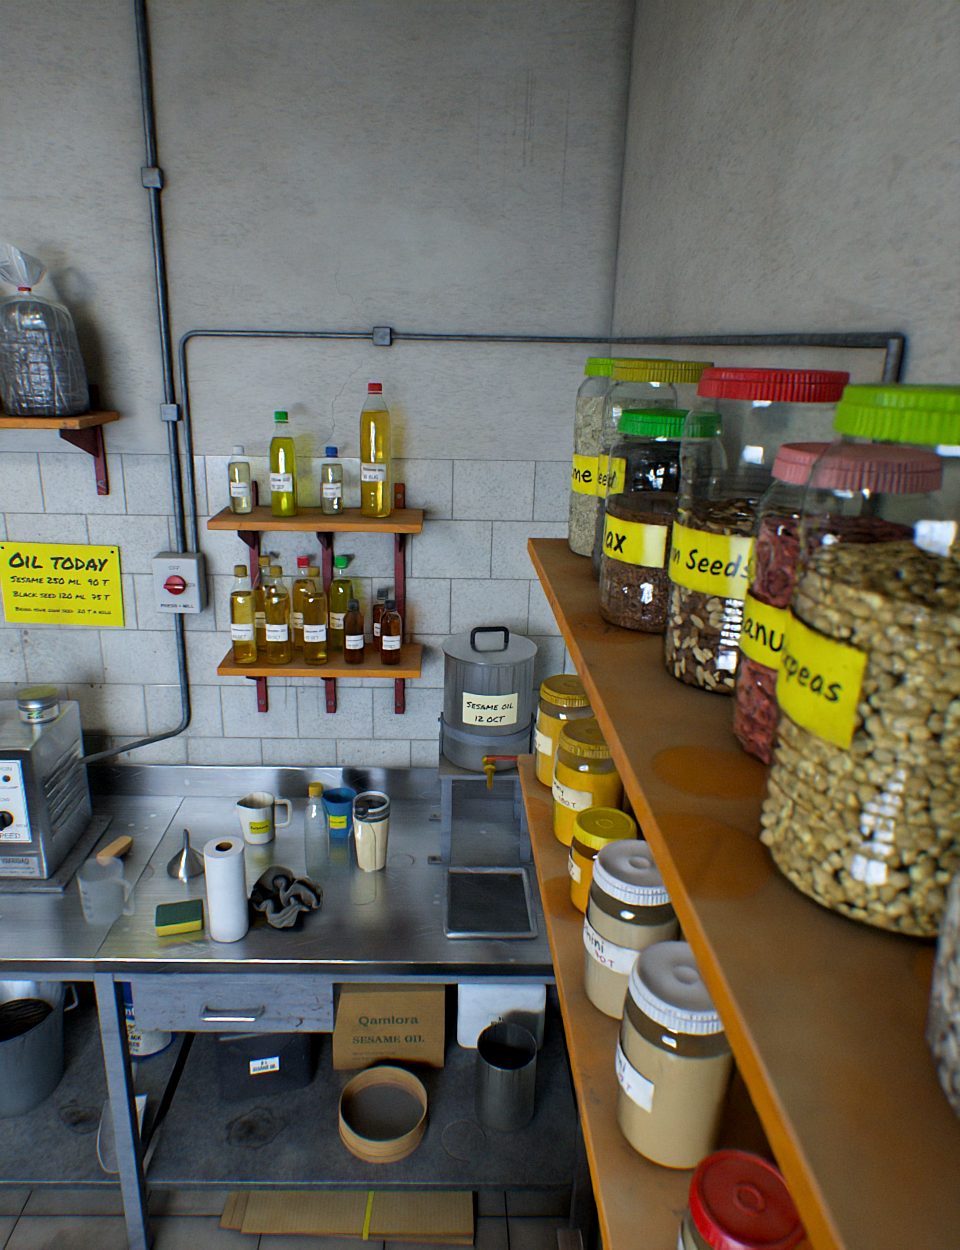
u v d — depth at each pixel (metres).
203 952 1.696
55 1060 2.145
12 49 1.761
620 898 0.769
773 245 0.994
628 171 1.784
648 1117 0.655
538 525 2.079
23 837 1.849
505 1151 2.031
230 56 1.771
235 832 2.109
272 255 1.887
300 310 1.922
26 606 2.116
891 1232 0.270
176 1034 2.335
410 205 1.861
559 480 2.046
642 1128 0.662
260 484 2.039
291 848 2.048
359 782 2.266
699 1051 0.634
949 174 0.650
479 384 1.976
